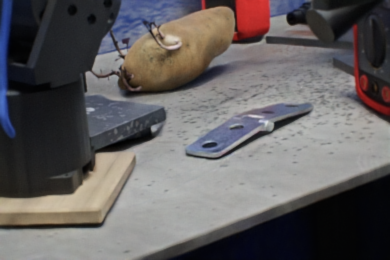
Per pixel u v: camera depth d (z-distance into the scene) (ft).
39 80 1.507
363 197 3.695
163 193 1.673
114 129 1.888
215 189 1.672
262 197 1.614
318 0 1.020
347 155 1.798
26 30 1.570
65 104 1.583
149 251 1.429
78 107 1.614
